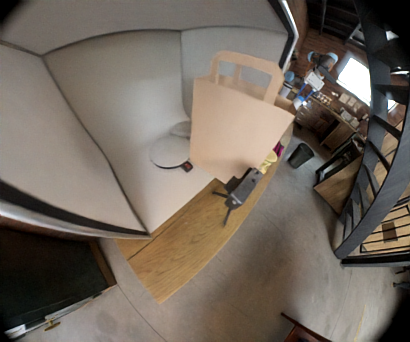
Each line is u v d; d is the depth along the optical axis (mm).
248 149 258
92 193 170
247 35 190
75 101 243
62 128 148
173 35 292
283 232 979
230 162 336
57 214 66
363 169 540
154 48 299
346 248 569
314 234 923
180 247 312
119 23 121
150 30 235
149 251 297
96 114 336
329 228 933
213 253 304
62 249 438
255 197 412
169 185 427
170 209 376
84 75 211
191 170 469
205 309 608
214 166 407
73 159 158
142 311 555
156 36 263
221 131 276
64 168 116
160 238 323
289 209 1125
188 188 423
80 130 272
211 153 367
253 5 67
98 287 479
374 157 399
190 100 571
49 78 123
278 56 183
